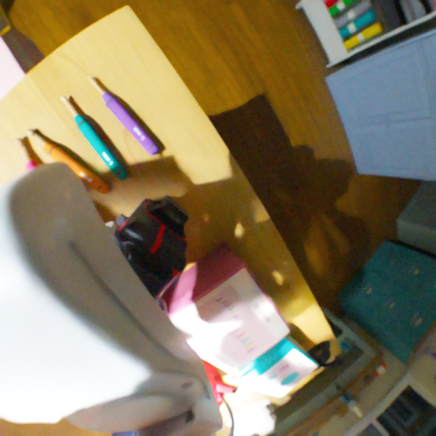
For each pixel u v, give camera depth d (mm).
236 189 290
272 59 966
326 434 1153
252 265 340
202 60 856
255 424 432
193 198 273
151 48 197
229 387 289
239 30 858
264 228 326
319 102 1145
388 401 1118
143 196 249
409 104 752
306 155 1219
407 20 631
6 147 166
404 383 1145
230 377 427
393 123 906
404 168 1025
